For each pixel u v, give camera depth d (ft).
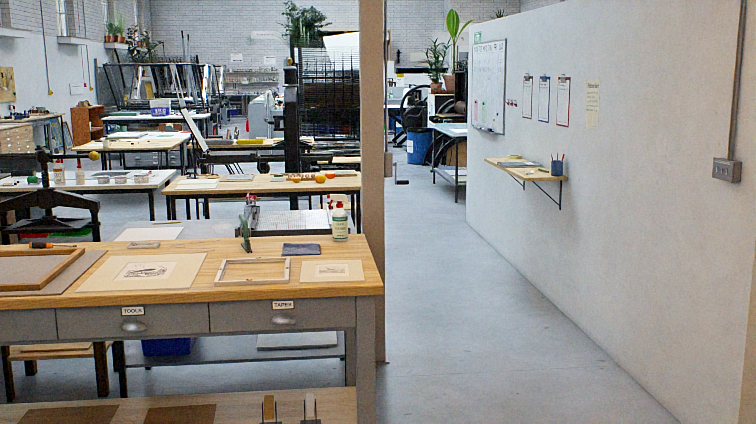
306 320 8.774
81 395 12.553
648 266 12.340
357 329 8.862
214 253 10.247
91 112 58.556
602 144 14.097
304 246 10.487
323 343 12.471
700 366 10.786
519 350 14.364
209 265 9.620
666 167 11.629
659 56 11.752
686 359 11.181
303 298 8.717
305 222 12.341
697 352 10.858
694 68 10.715
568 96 15.793
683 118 11.066
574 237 15.712
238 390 12.691
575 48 15.343
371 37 12.630
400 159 44.621
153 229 12.515
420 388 12.702
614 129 13.533
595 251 14.590
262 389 12.722
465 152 39.098
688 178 10.971
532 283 18.746
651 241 12.207
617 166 13.449
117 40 65.238
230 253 10.239
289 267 9.418
